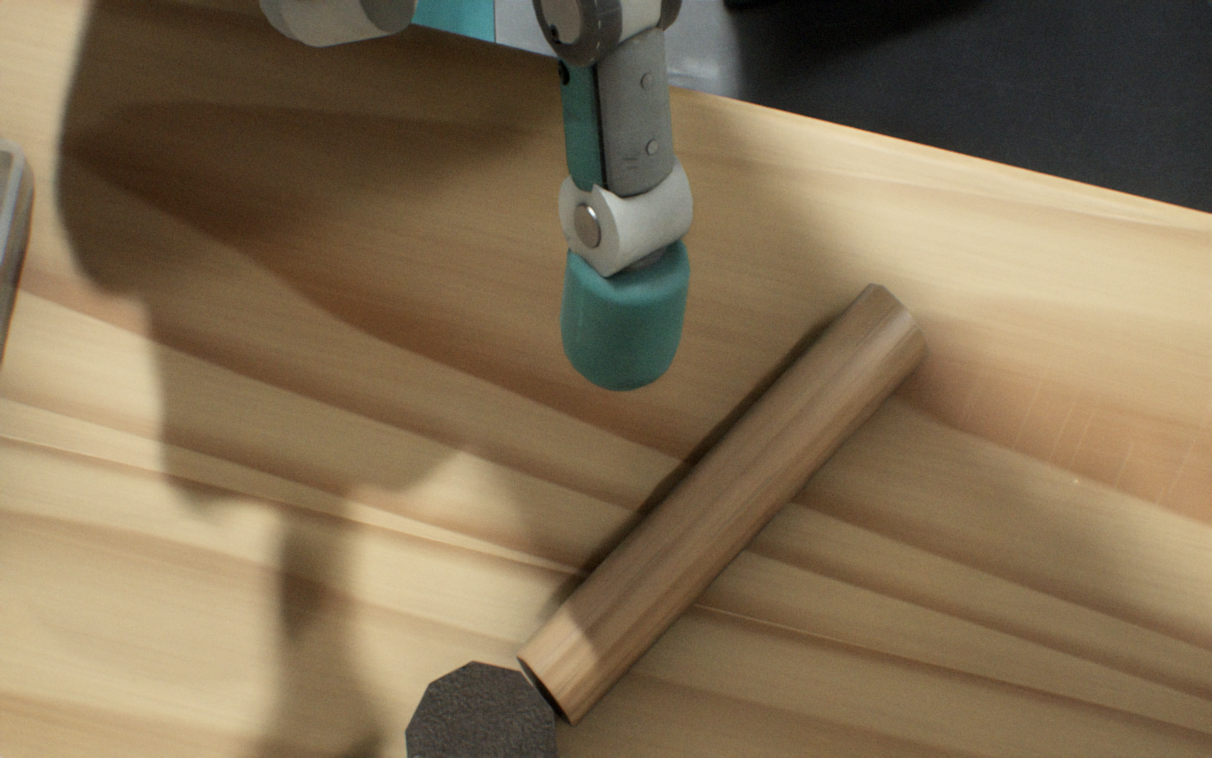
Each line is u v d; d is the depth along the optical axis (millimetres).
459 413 628
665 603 606
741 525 609
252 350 630
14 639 620
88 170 636
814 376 614
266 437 627
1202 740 618
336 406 628
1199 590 623
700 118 638
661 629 610
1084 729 618
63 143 637
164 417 628
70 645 620
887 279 633
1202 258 634
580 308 559
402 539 624
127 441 627
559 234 634
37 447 626
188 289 632
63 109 638
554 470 626
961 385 629
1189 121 1300
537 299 632
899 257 634
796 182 636
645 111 543
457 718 597
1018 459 627
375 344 630
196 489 625
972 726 618
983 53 1305
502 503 625
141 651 620
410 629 621
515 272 633
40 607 621
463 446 627
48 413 628
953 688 619
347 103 638
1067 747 618
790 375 617
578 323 561
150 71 639
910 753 617
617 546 614
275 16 585
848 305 623
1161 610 622
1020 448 627
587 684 603
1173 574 623
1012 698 619
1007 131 1299
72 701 618
